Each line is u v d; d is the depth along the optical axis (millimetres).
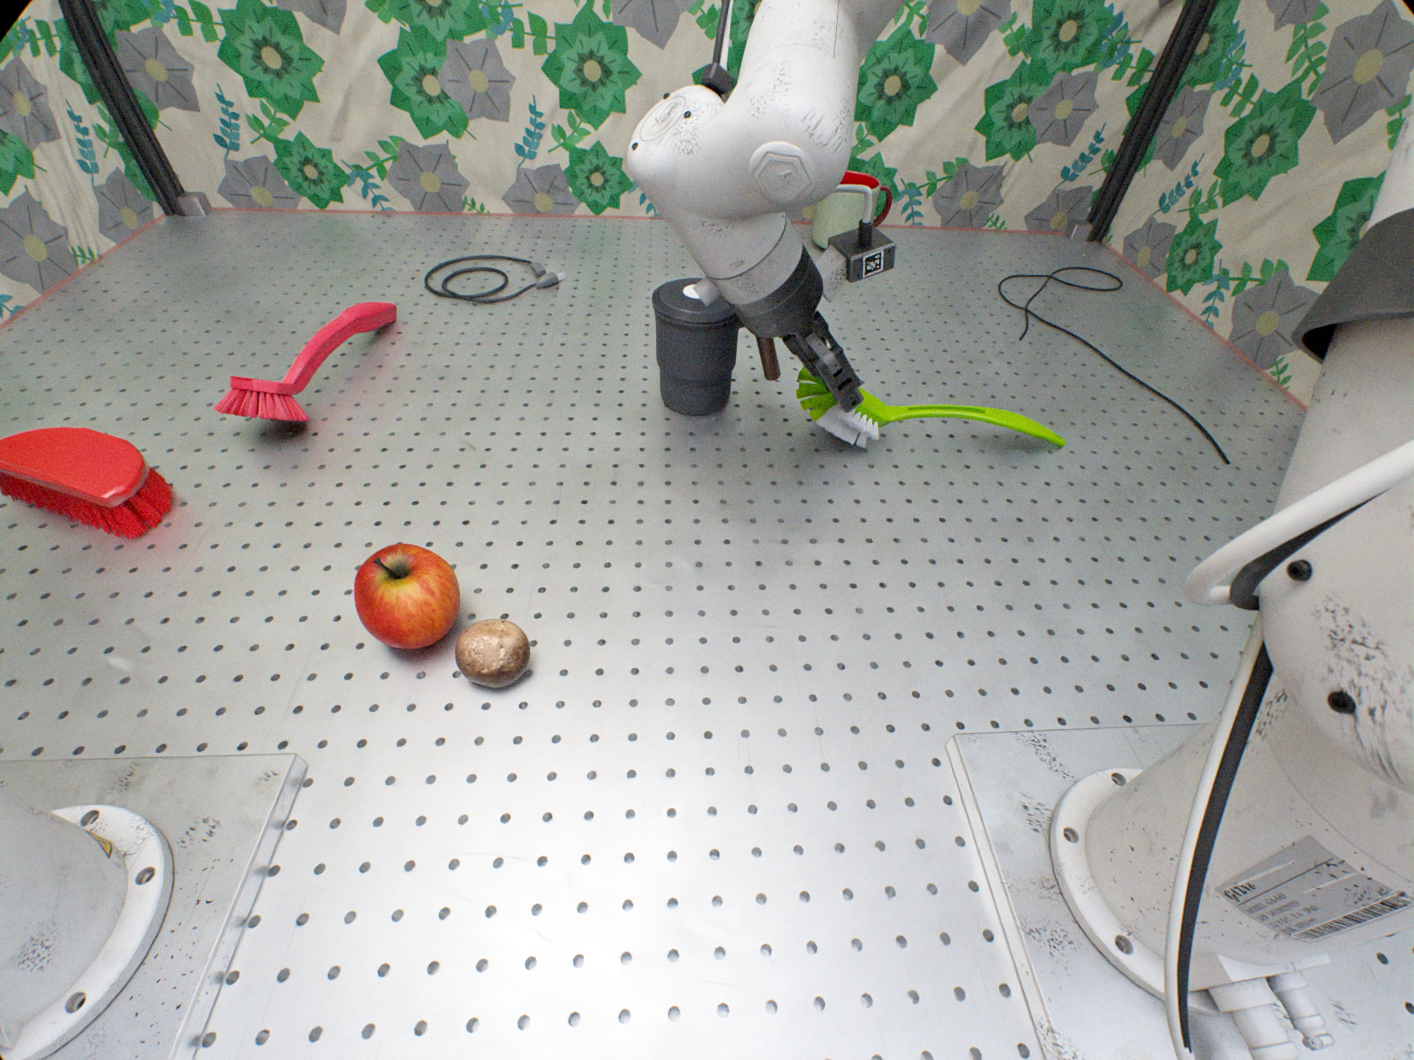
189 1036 284
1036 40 877
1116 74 912
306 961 315
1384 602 137
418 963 318
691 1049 300
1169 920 202
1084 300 903
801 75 334
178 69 843
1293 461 164
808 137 335
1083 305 891
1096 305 894
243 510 531
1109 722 433
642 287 854
